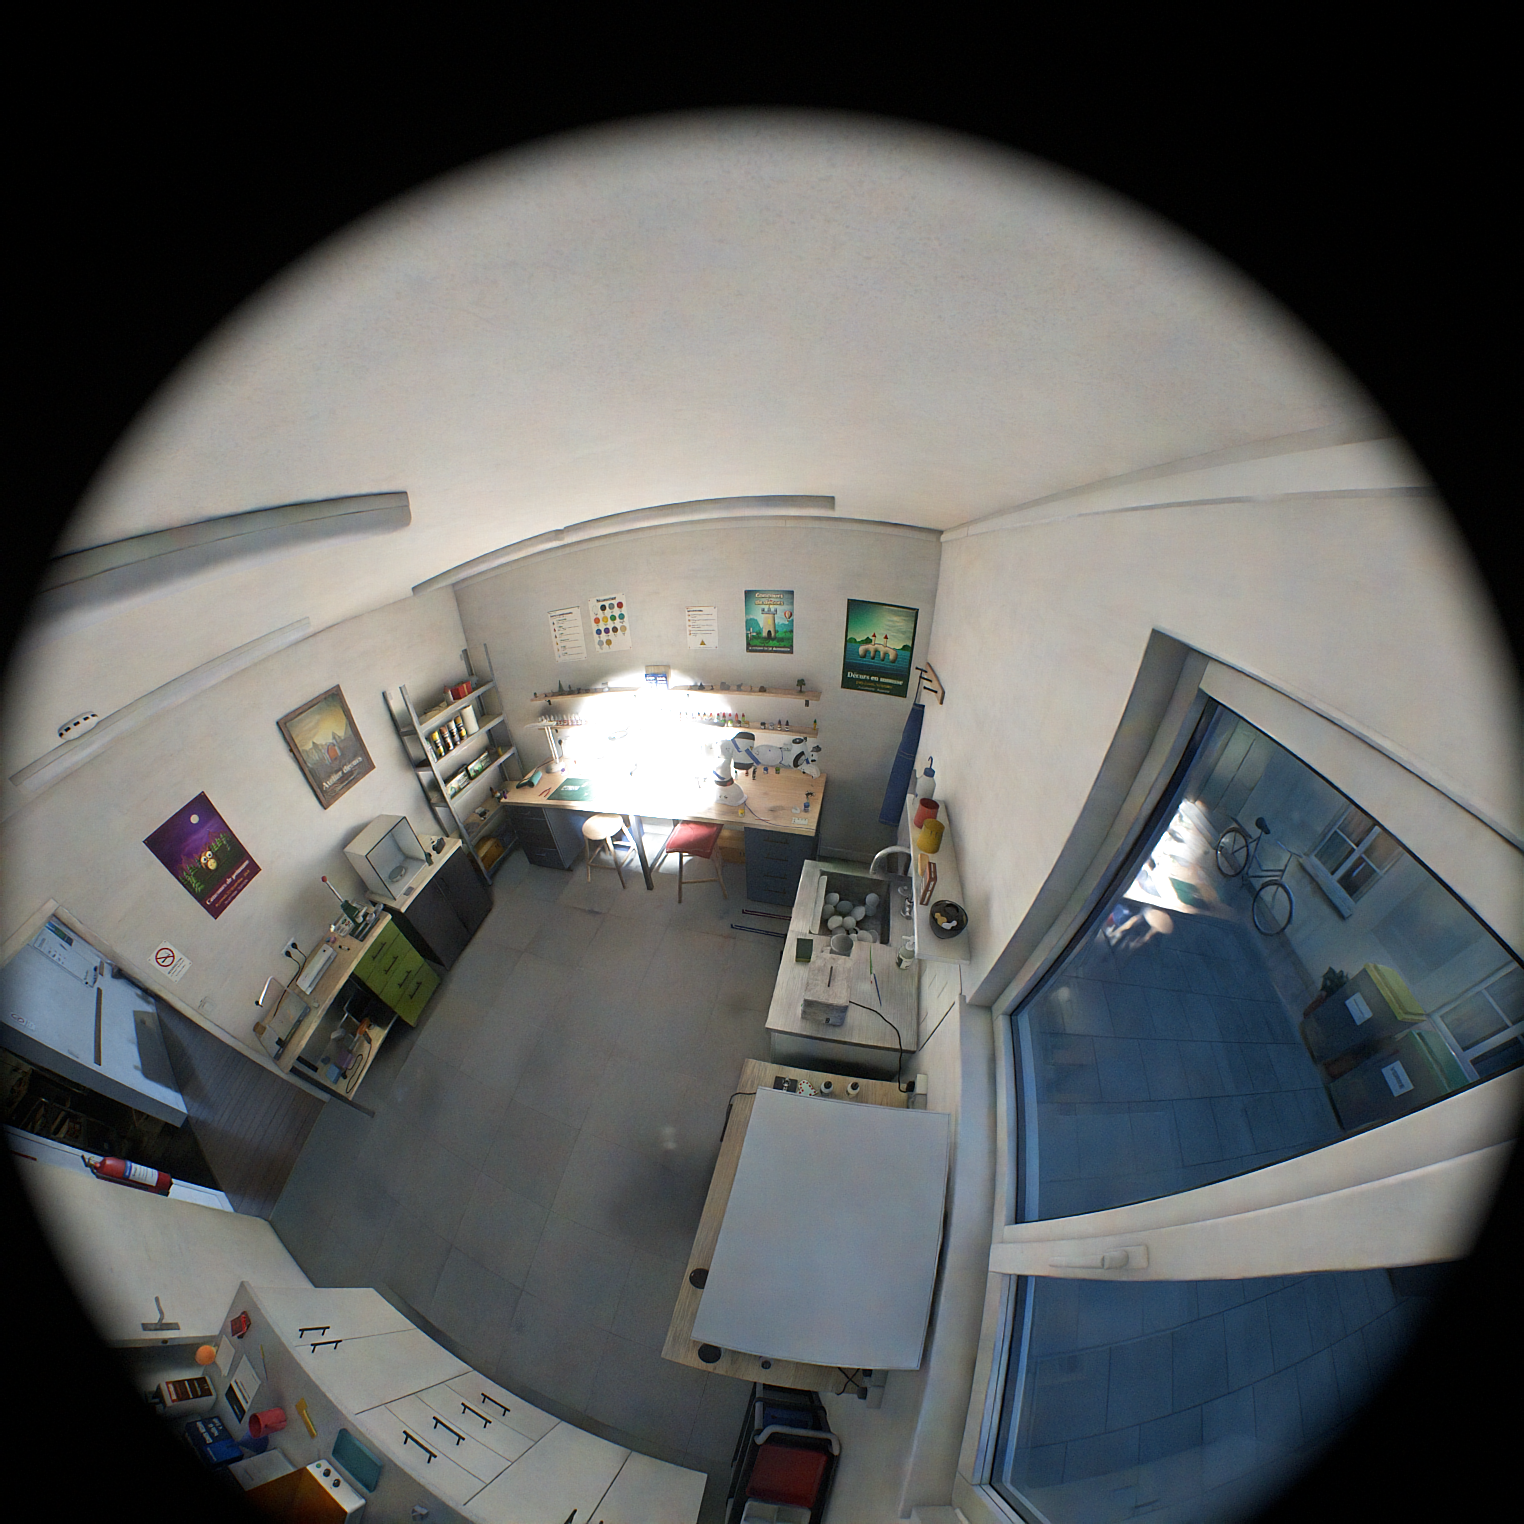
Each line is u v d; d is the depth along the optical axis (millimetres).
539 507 759
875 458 540
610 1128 1917
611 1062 2188
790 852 2557
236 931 1104
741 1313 534
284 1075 1357
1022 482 464
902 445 437
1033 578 651
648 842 3533
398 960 2006
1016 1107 749
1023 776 806
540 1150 1782
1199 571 204
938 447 410
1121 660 400
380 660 1746
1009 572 783
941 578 1635
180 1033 1575
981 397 214
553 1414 786
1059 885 671
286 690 1158
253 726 1023
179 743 638
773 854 2600
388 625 1691
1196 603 225
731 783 2528
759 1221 675
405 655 1936
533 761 3294
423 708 2276
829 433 426
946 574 1521
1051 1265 333
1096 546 387
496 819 3459
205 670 454
